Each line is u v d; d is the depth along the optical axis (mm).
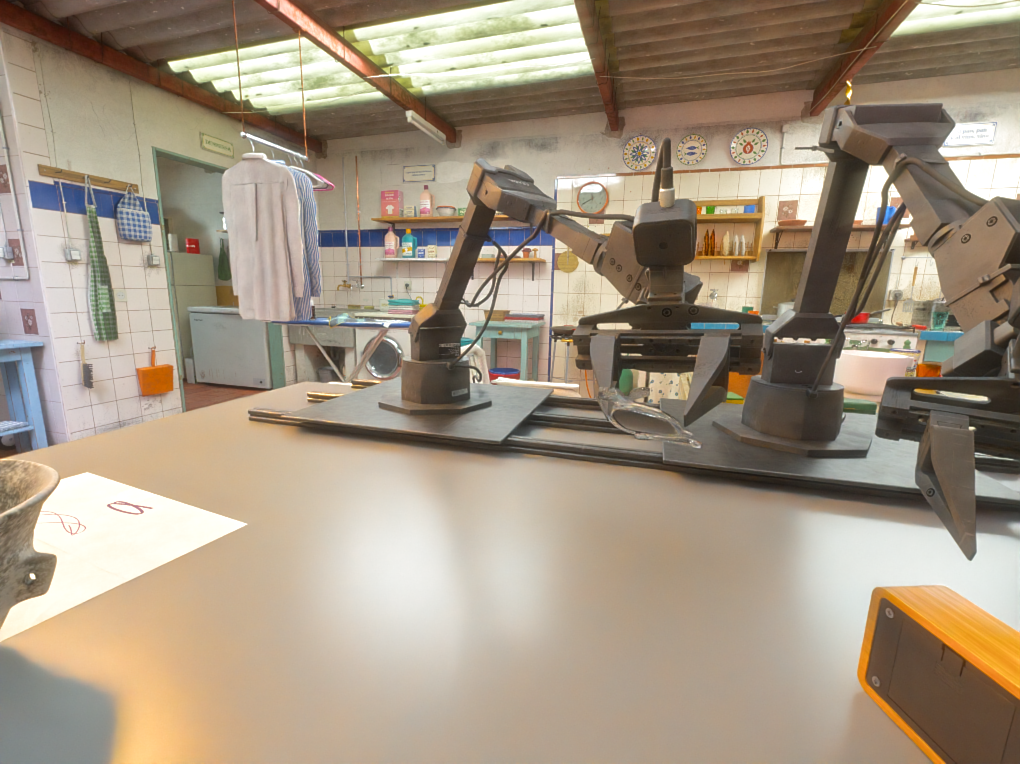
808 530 484
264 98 3903
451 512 507
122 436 733
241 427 792
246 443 713
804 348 690
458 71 3405
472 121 4329
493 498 543
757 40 2904
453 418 777
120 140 3162
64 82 2848
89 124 2986
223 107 3770
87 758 237
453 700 275
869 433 742
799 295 676
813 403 660
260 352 4795
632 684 289
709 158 3882
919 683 252
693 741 253
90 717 260
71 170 2915
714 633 334
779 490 582
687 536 467
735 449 651
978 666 222
